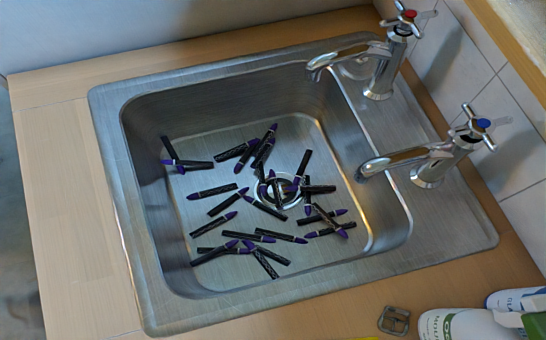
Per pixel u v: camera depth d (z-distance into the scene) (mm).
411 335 528
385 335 528
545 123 459
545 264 544
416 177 600
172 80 678
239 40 714
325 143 824
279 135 831
